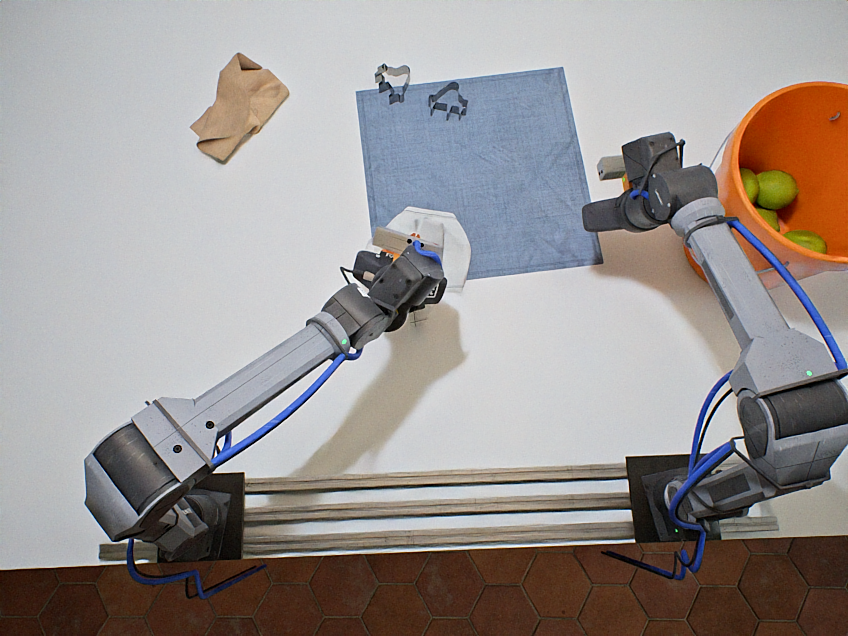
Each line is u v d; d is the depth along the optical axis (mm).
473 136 1187
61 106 1213
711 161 1171
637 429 1053
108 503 624
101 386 1080
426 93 1211
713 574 1761
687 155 1174
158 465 615
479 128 1191
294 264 1130
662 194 754
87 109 1211
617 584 1760
